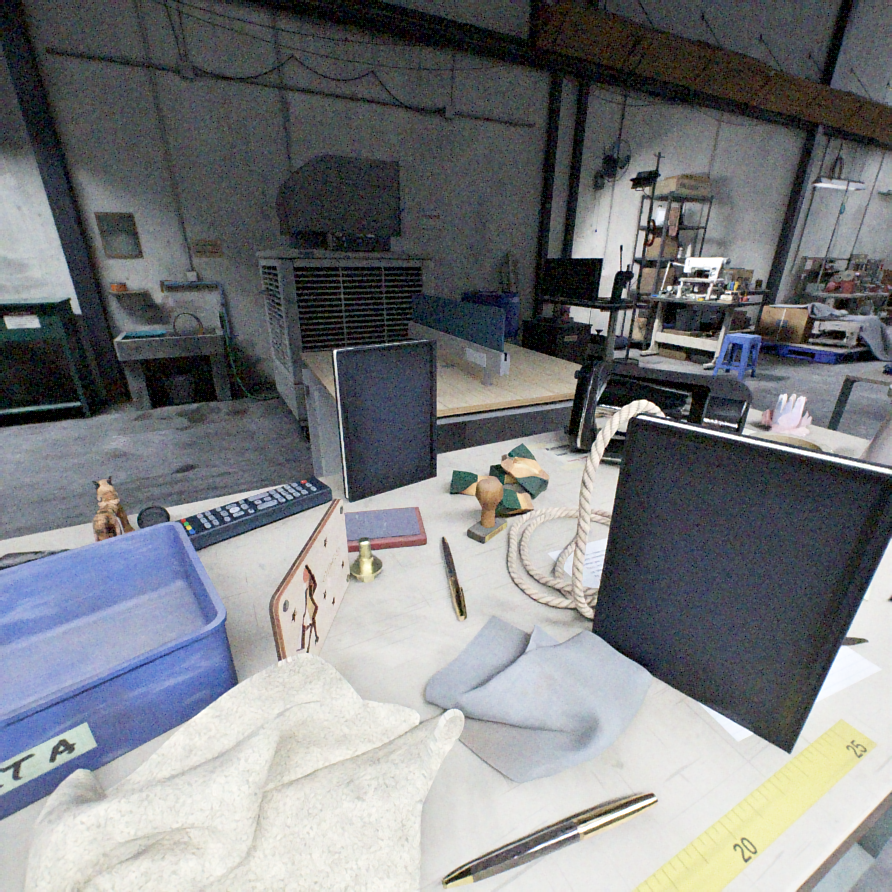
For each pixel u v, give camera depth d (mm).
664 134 5987
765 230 7584
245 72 3830
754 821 272
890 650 393
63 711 271
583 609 378
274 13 3767
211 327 4375
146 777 289
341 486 671
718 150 6507
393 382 602
